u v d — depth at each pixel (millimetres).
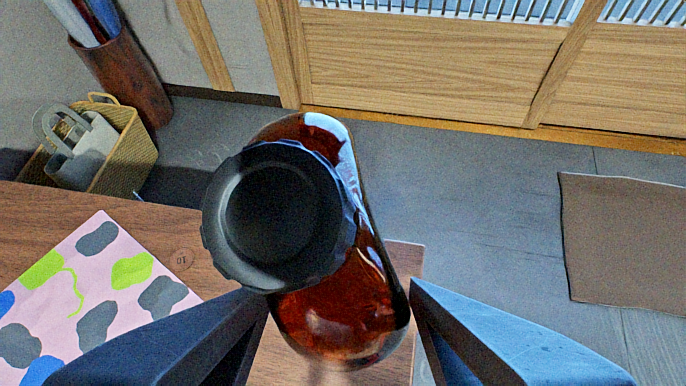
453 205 1443
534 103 1488
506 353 78
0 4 1191
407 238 1382
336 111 1707
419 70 1471
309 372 324
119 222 407
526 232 1374
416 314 134
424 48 1385
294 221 76
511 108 1531
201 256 383
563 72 1349
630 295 1232
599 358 74
